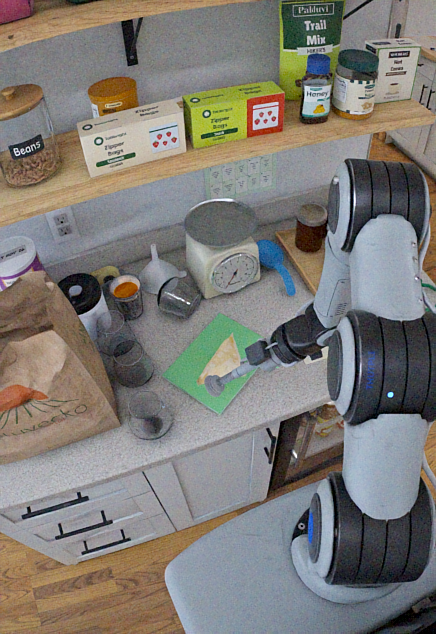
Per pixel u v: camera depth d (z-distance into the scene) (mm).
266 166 1285
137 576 1585
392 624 449
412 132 3013
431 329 354
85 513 1158
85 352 864
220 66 1009
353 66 876
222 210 1191
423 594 438
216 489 1397
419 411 352
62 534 1133
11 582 1547
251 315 1206
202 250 1157
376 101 1018
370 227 400
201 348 1135
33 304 906
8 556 1615
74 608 1497
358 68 876
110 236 1268
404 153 3287
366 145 1357
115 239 1282
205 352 1128
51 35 600
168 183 1211
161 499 1268
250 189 1327
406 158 3243
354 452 372
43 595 1523
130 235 1293
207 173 1229
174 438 999
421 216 399
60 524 1152
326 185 1409
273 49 1018
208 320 1200
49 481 935
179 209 1290
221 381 867
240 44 982
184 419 1028
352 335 362
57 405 849
